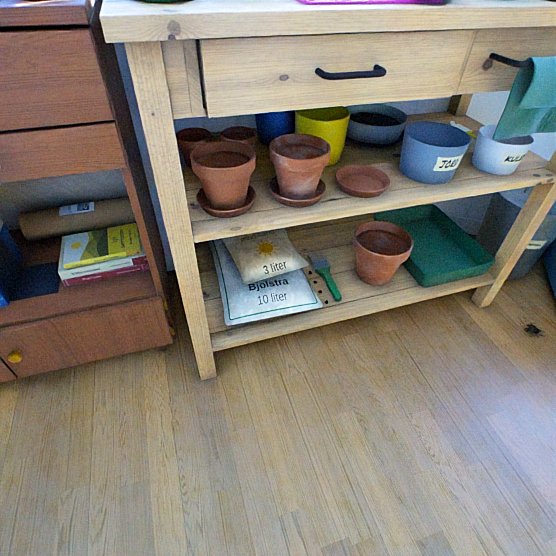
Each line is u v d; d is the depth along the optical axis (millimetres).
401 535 768
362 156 944
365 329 1167
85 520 774
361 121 1014
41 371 913
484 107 1234
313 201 757
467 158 953
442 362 1083
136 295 872
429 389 1018
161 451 882
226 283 999
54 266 937
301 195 756
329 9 485
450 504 812
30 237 976
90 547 741
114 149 612
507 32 615
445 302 1259
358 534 768
